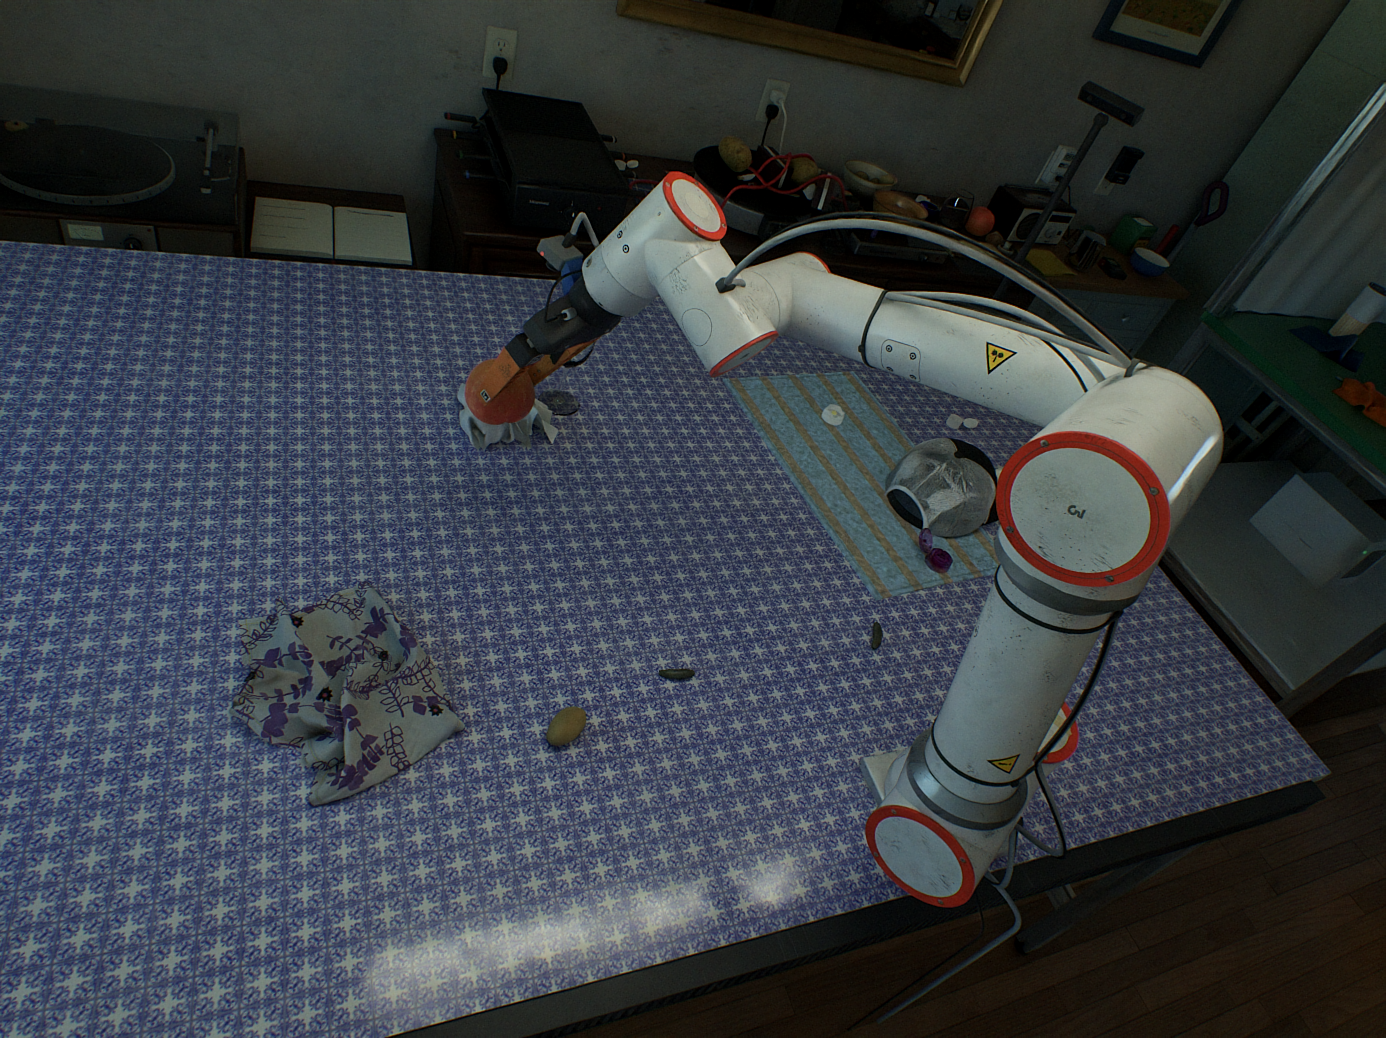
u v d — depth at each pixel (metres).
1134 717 1.279
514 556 1.171
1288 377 2.412
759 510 1.381
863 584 1.324
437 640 1.042
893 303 0.813
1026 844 1.064
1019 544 0.616
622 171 1.937
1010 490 0.604
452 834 0.880
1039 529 0.601
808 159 2.066
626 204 1.779
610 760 0.991
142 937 0.741
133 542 1.020
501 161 1.849
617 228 0.847
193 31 1.726
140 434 1.141
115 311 1.298
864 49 2.204
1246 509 3.108
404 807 0.886
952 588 1.375
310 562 1.071
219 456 1.152
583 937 0.843
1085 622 0.639
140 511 1.054
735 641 1.171
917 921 0.954
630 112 2.150
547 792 0.941
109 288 1.331
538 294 1.659
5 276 1.286
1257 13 2.549
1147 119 2.711
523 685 1.030
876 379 1.783
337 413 1.273
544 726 0.999
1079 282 2.598
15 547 0.972
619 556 1.225
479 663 1.035
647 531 1.277
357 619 1.026
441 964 0.791
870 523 1.429
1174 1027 1.847
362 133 1.977
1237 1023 1.894
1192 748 1.265
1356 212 2.541
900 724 1.147
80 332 1.245
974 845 0.789
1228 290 2.562
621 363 1.569
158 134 1.840
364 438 1.252
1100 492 0.561
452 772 0.927
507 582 1.135
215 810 0.832
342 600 1.036
